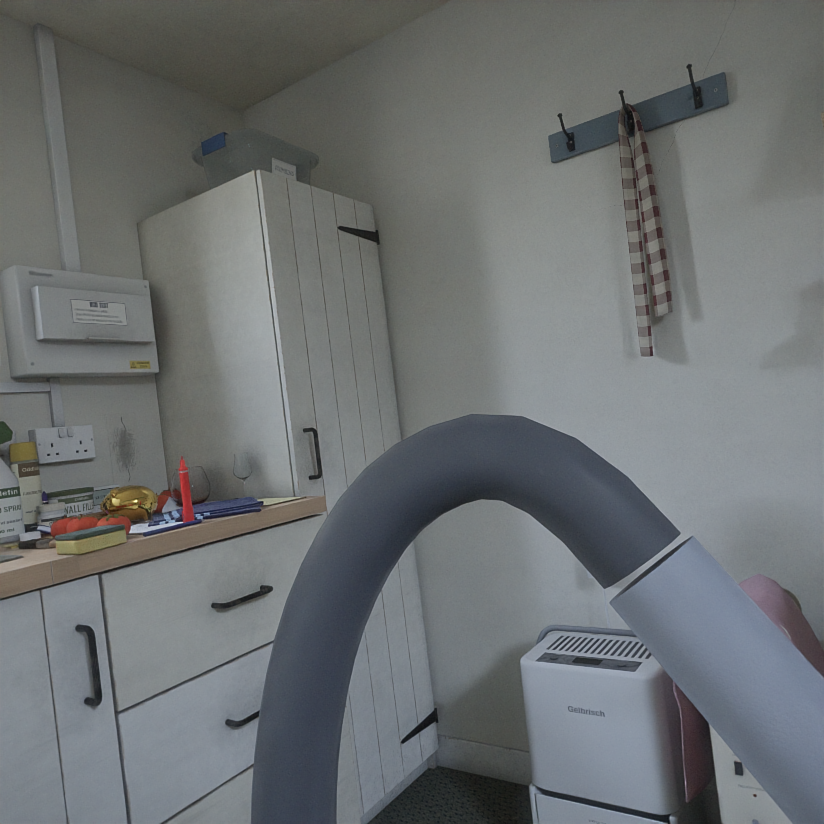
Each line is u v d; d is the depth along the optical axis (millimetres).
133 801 1153
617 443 1700
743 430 1536
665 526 231
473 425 253
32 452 1572
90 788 1098
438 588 2030
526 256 1806
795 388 1473
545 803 1485
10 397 1632
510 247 1830
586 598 1771
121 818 1135
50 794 1047
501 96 1818
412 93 1975
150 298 1885
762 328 1502
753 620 216
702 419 1584
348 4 1847
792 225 1457
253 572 1421
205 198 1794
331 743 263
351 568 259
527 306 1813
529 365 1820
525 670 1500
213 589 1333
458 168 1905
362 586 262
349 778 1592
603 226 1686
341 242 1913
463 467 248
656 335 1630
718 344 1554
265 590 1392
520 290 1822
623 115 1602
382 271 2074
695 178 1560
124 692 1161
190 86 2166
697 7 1535
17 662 1028
